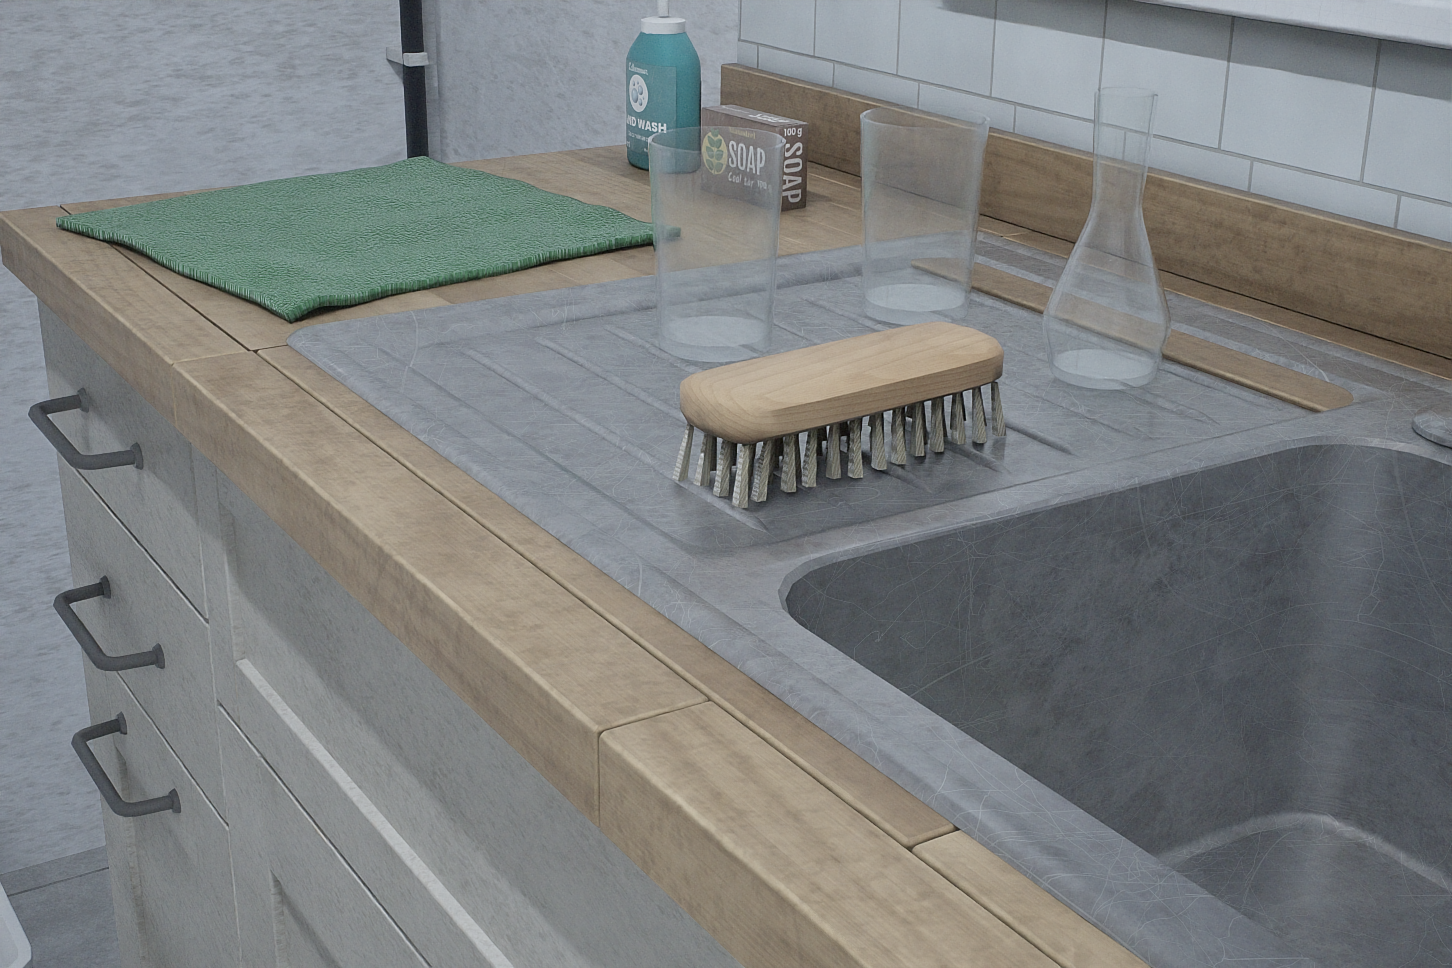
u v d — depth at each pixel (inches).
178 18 77.85
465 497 32.47
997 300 45.25
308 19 80.79
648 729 24.80
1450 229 40.61
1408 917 34.72
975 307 44.65
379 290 44.05
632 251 48.71
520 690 26.70
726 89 63.07
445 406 36.66
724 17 63.80
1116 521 33.34
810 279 46.58
